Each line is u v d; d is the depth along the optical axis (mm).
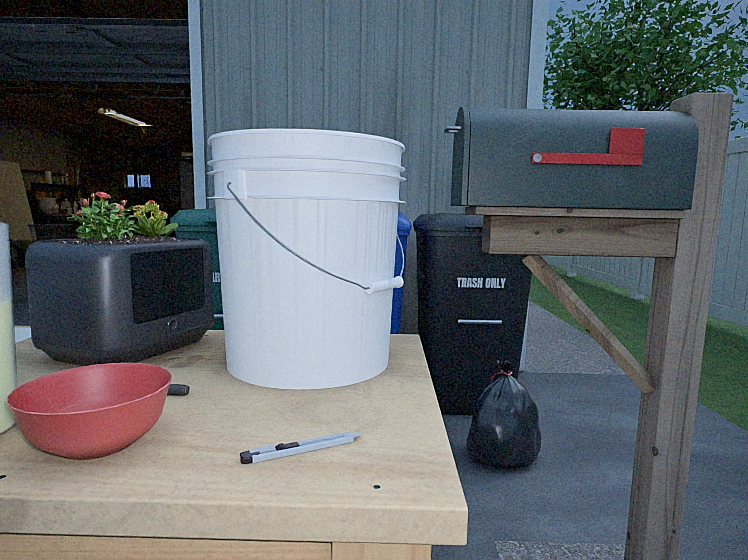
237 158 639
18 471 459
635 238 1078
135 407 471
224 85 3033
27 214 8757
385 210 704
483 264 2377
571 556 1499
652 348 1169
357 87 3024
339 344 685
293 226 640
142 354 779
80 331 708
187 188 13497
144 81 5357
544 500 1792
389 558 426
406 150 3075
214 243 2373
